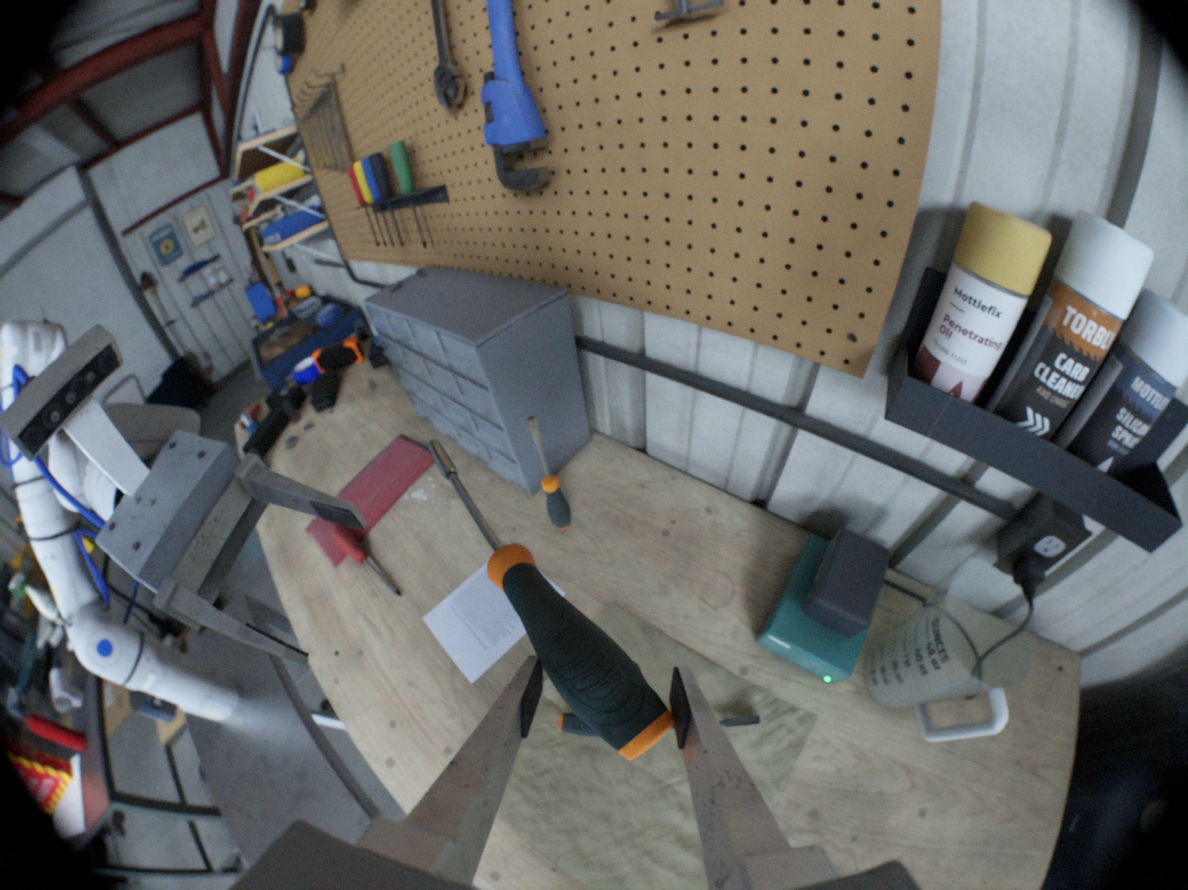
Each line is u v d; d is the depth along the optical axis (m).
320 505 0.168
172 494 0.128
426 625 0.446
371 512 0.592
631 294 0.426
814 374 0.373
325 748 0.356
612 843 0.242
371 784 0.784
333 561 0.516
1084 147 0.077
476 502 0.602
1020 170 0.127
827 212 0.239
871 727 0.289
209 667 0.349
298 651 0.118
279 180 0.758
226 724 0.325
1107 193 0.084
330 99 0.507
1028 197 0.133
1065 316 0.124
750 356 0.407
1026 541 0.227
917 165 0.171
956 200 0.178
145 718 0.650
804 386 0.400
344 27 0.345
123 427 0.122
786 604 0.376
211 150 2.000
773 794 0.260
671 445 0.596
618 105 0.277
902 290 0.252
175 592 0.106
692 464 0.592
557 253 0.453
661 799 0.276
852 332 0.288
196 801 0.484
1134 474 0.131
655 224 0.346
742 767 0.072
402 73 0.372
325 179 0.749
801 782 0.264
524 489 0.609
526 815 0.267
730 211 0.292
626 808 0.272
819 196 0.235
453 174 0.465
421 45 0.321
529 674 0.121
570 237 0.423
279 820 0.234
